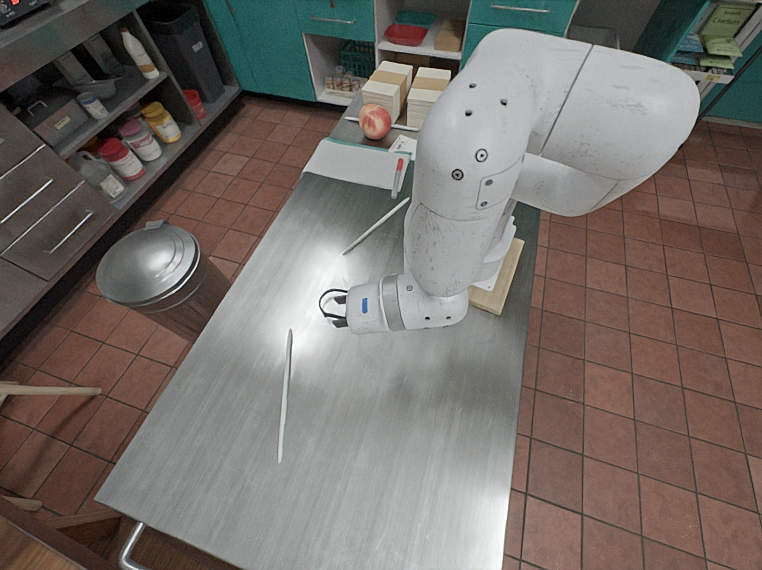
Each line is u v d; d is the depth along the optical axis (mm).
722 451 1278
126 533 819
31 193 1411
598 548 1135
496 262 583
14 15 1298
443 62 2290
